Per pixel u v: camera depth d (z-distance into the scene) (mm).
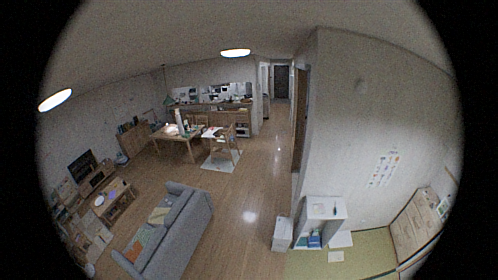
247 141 4324
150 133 4413
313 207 1260
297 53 2554
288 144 4042
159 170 3214
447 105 497
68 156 1681
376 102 858
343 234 1568
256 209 2261
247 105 4288
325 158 1189
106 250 1118
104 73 1199
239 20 718
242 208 2293
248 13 603
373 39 649
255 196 2518
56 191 1070
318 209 1228
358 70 807
